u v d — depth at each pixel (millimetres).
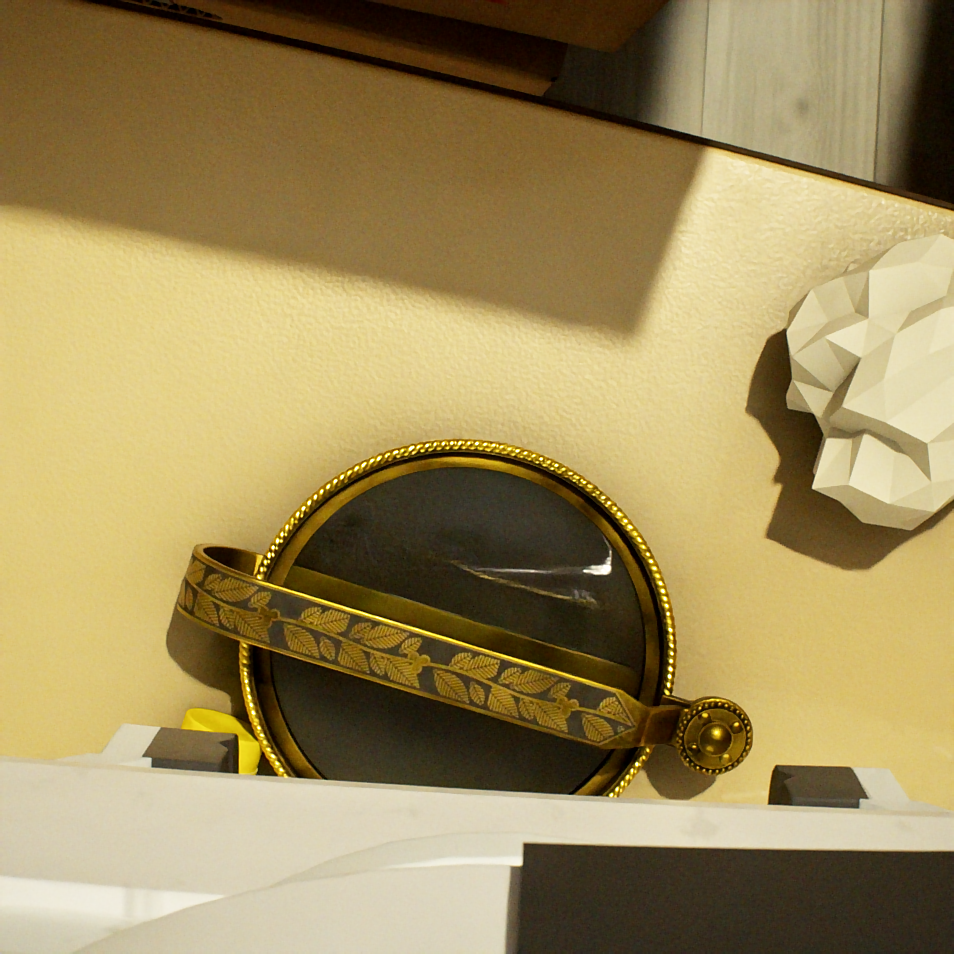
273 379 324
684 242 324
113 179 319
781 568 331
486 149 321
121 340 323
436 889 90
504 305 324
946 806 337
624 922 83
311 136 320
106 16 316
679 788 335
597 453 328
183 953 87
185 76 318
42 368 323
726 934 82
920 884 88
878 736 335
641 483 329
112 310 322
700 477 329
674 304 325
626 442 328
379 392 325
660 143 322
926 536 331
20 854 166
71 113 318
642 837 181
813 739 335
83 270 321
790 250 325
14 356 322
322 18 696
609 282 324
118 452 325
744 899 86
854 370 302
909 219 325
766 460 329
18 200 319
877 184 325
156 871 165
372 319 324
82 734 331
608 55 1038
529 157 321
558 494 319
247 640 304
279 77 318
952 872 89
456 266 323
